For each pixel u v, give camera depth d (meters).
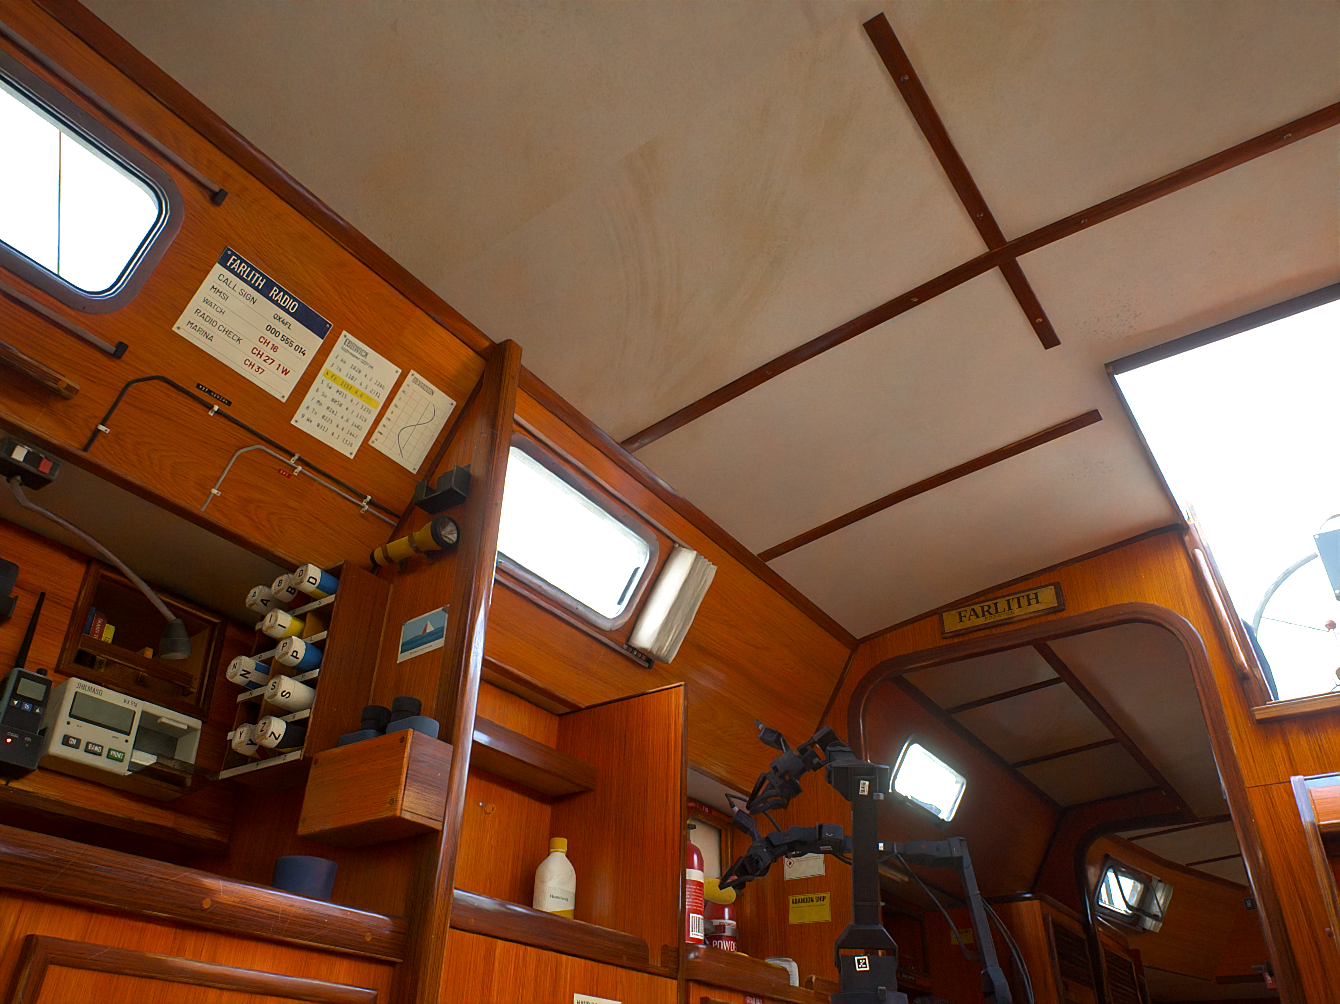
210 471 1.563
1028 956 3.586
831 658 2.848
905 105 1.543
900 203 1.692
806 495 2.342
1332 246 1.764
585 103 1.508
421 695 1.562
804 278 1.813
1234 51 1.459
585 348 1.908
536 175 1.601
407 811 1.357
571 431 2.043
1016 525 2.510
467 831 1.925
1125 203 1.688
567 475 2.050
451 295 1.778
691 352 1.942
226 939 1.159
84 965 1.013
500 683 2.104
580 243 1.714
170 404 1.504
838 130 1.572
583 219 1.675
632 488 2.190
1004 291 1.868
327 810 1.422
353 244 1.647
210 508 1.573
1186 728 3.150
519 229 1.680
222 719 1.755
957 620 2.748
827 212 1.698
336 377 1.674
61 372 1.397
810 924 2.619
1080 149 1.606
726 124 1.551
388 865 1.435
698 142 1.574
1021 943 3.618
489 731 1.887
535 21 1.402
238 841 1.663
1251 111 1.542
